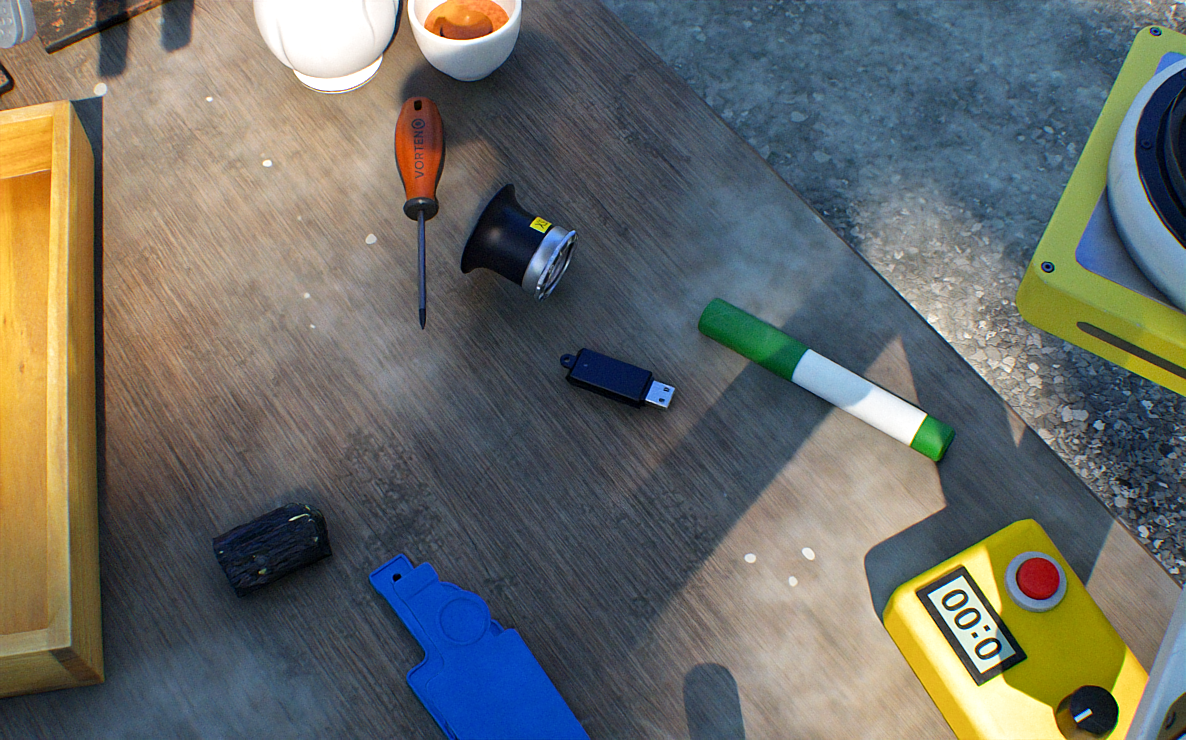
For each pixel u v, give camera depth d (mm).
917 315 717
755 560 652
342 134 783
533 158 772
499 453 681
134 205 761
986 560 606
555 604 642
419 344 713
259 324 721
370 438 687
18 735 612
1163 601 636
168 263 741
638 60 807
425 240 745
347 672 627
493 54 768
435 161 746
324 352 712
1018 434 682
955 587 598
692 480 673
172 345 715
